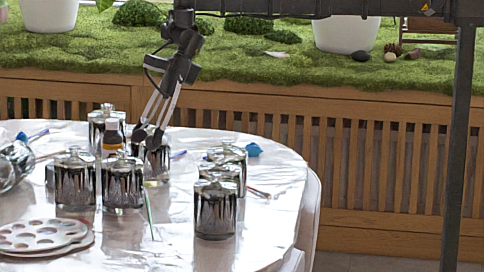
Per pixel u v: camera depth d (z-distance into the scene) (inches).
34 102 185.24
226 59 184.43
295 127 180.81
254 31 197.88
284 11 122.16
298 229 125.50
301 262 115.72
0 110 186.42
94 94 183.38
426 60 186.72
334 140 184.89
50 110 185.60
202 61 182.86
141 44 191.95
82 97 183.80
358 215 183.26
